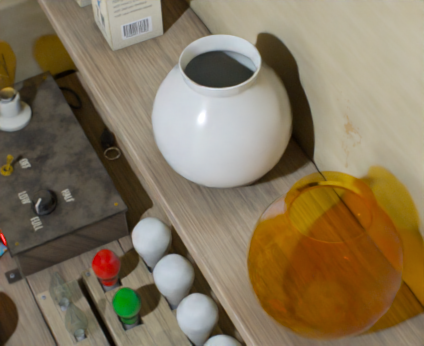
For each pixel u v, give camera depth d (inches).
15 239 57.49
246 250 38.16
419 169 32.45
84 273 57.79
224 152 36.70
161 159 41.53
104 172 60.80
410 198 33.90
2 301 58.04
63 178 60.60
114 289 56.97
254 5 40.60
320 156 40.23
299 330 35.60
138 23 45.73
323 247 38.11
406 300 36.27
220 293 36.95
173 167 38.59
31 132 63.39
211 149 36.67
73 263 59.81
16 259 57.59
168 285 53.41
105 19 45.32
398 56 30.84
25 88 66.25
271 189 40.20
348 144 37.15
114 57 46.01
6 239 57.52
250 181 38.57
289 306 36.33
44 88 66.16
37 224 58.19
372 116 34.30
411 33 29.49
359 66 33.74
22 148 62.46
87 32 47.34
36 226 58.11
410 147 32.47
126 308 53.35
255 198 39.91
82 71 45.90
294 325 35.76
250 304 36.46
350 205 39.21
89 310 56.24
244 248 38.23
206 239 38.59
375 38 31.83
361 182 37.35
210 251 38.19
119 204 59.03
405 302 36.21
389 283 36.83
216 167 37.15
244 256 37.97
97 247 60.44
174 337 54.61
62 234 57.68
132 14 45.16
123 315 53.65
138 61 45.75
